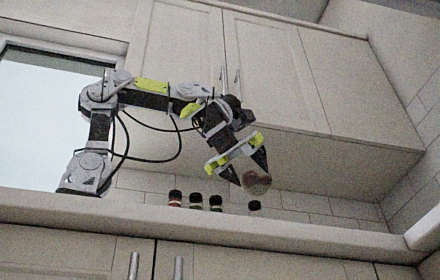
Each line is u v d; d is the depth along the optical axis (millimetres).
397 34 1614
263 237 579
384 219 1512
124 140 1266
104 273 518
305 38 1687
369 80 1574
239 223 576
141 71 1258
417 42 1484
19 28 1835
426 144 1356
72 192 638
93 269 517
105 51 1936
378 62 1702
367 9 1875
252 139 852
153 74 1256
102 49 1927
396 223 1446
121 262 533
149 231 559
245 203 1397
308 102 1364
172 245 569
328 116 1335
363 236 618
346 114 1369
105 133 756
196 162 1352
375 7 1809
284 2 2321
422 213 1326
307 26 1762
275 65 1477
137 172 1373
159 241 568
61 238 535
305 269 597
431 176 1311
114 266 526
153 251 556
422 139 1379
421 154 1352
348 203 1523
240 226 573
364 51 1742
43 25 1836
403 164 1385
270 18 1729
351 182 1454
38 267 502
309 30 1749
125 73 881
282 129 1248
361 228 1452
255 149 860
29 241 521
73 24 1885
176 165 1361
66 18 1905
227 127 872
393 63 1610
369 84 1553
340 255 624
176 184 1379
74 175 664
